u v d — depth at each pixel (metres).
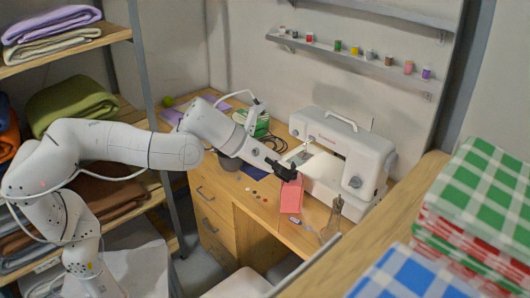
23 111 1.274
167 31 1.642
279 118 1.626
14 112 1.137
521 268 0.186
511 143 0.798
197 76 1.918
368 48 1.033
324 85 1.311
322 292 0.245
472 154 0.284
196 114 0.652
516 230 0.202
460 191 0.243
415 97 1.013
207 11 1.723
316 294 0.244
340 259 0.272
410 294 0.183
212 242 1.613
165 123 1.617
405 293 0.184
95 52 1.416
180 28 1.688
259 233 1.476
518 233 0.199
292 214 1.077
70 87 1.225
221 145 0.697
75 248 0.715
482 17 0.302
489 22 0.298
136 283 0.973
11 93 1.200
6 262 1.053
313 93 1.378
